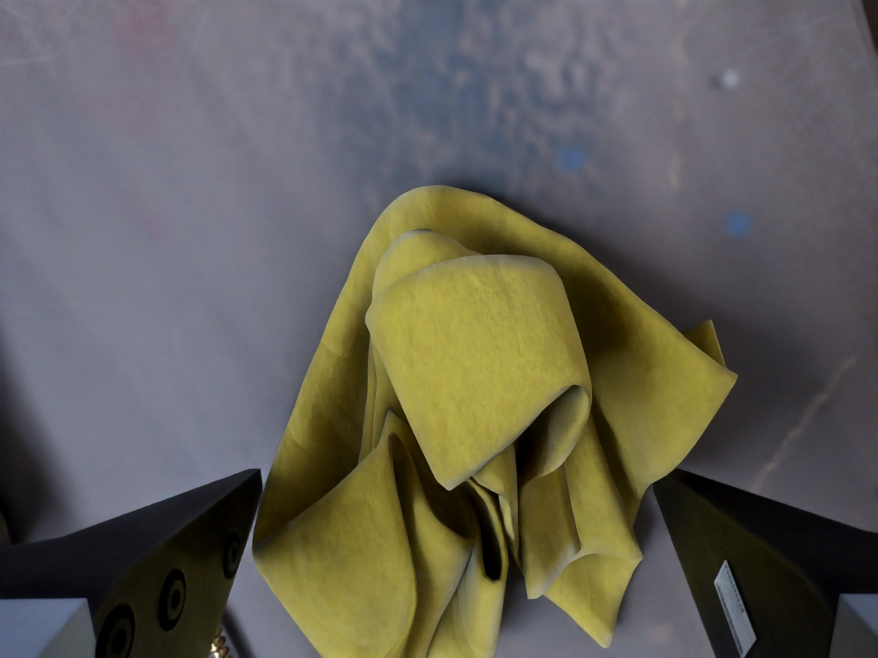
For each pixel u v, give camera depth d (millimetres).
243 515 121
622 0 120
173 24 127
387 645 121
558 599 133
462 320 94
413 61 125
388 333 100
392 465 112
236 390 139
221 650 145
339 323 125
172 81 129
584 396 91
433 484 125
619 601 137
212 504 106
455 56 124
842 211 124
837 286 126
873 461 132
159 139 131
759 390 131
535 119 125
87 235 136
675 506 118
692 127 123
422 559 111
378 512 109
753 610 87
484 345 91
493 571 124
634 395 117
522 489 115
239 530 118
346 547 110
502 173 127
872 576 74
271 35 126
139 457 144
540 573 124
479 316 93
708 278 128
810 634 73
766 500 103
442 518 126
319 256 133
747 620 88
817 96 121
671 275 128
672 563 139
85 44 129
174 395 141
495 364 89
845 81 120
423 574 112
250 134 129
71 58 129
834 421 131
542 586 125
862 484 133
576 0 121
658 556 139
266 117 129
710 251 127
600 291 116
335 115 128
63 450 145
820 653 71
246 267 134
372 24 124
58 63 130
